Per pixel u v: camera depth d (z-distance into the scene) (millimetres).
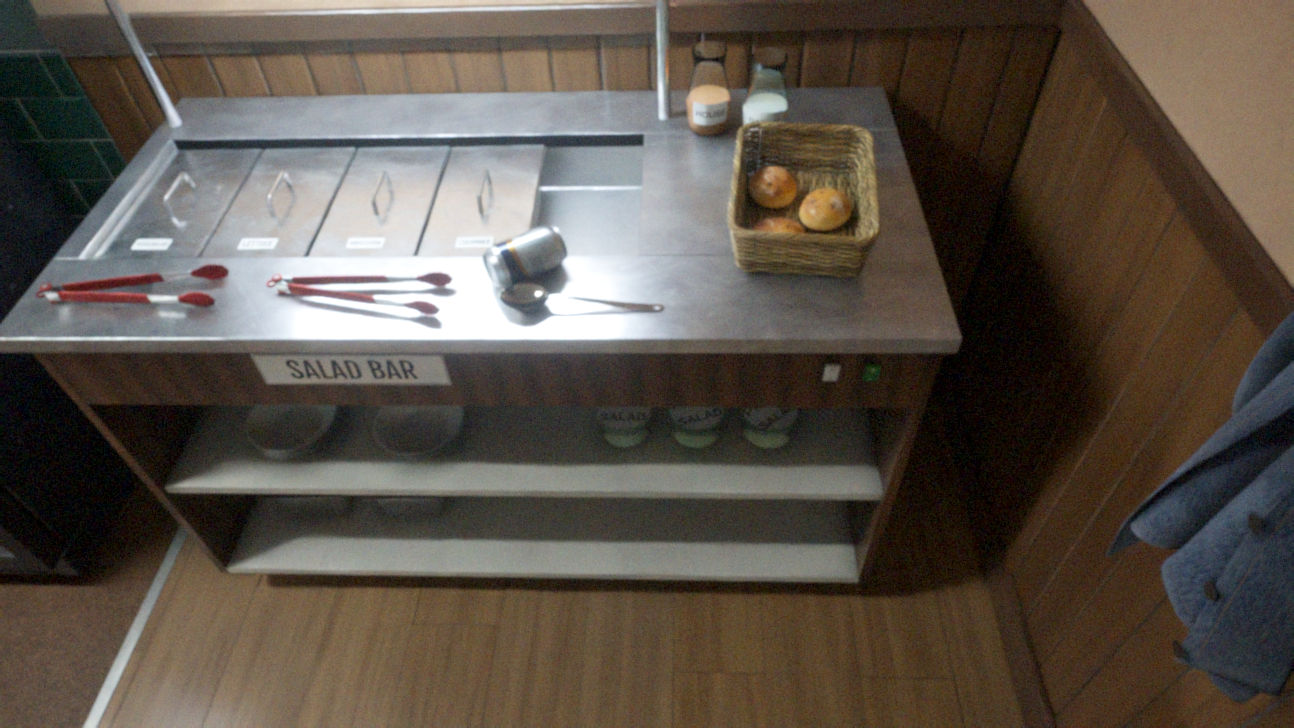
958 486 1996
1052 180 1530
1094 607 1370
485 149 1517
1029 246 1633
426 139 1534
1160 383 1179
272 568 1783
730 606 1810
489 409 1673
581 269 1256
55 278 1291
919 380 1252
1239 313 1010
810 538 1781
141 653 1790
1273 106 957
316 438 1566
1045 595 1558
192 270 1257
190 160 1531
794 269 1215
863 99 1555
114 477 1999
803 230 1243
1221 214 1016
